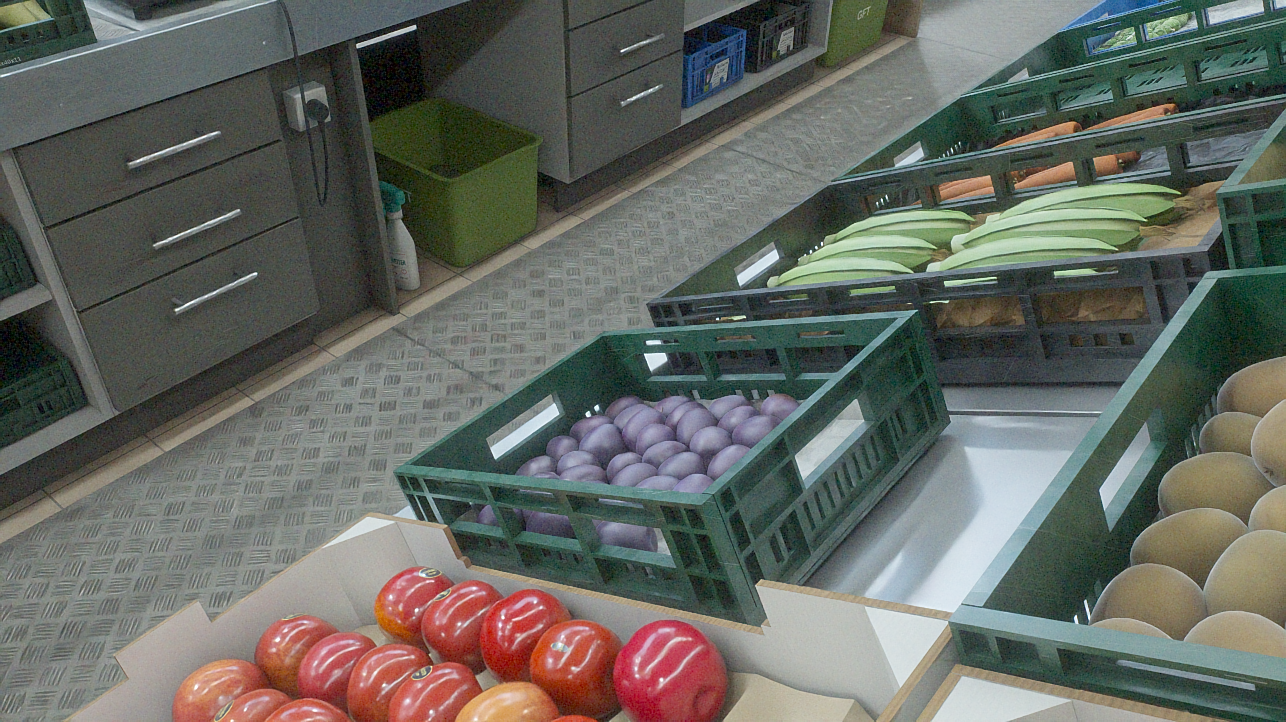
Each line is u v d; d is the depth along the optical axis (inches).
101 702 30.42
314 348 88.34
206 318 76.65
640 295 95.49
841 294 39.30
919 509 30.92
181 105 68.53
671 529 27.55
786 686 24.09
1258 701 15.42
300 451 77.85
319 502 73.55
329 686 29.86
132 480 75.14
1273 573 19.60
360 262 90.46
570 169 103.56
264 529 71.40
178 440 78.70
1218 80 55.35
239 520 72.06
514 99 104.01
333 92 81.25
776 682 24.28
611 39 99.76
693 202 110.05
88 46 62.48
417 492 36.99
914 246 48.13
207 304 76.24
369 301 93.14
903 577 28.04
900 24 151.53
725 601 27.76
